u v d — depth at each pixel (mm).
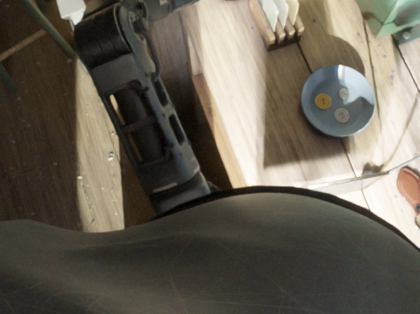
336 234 122
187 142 596
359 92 835
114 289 99
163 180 561
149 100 541
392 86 843
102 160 1744
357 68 851
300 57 856
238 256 113
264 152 820
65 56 1834
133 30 531
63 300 87
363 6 856
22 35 1858
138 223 1694
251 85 846
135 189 1721
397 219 792
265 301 101
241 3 881
